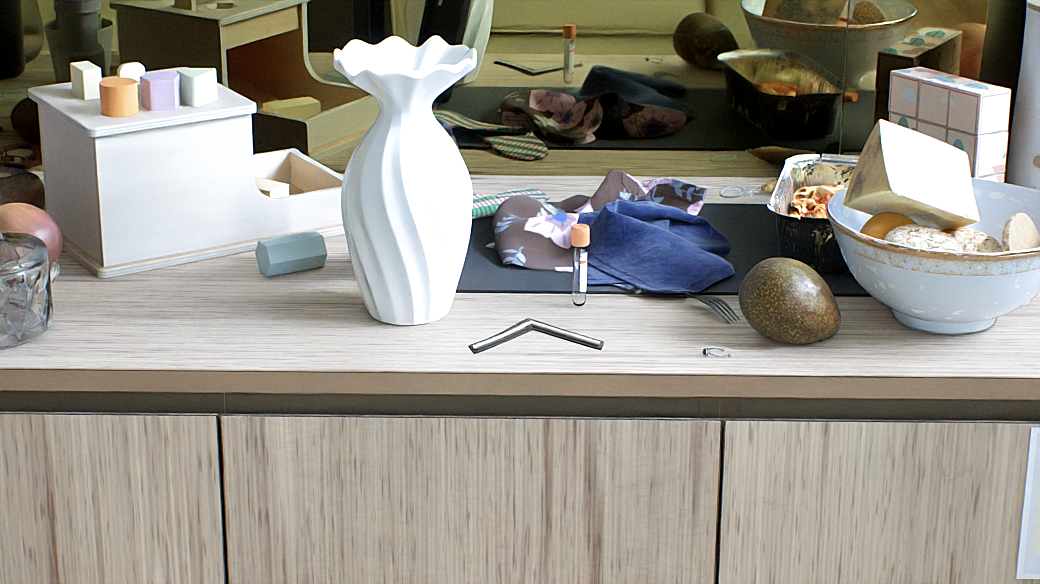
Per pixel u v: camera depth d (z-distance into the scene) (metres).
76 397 1.839
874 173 1.868
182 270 2.020
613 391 1.787
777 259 1.827
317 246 2.016
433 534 1.842
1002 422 1.799
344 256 2.062
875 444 1.807
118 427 1.809
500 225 2.074
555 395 1.832
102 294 1.956
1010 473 1.815
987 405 1.832
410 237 1.830
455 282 1.888
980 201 1.972
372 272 1.858
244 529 1.843
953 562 1.846
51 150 2.074
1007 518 1.831
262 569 1.857
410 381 1.786
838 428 1.802
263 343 1.840
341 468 1.821
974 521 1.832
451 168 1.839
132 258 2.014
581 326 1.884
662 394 1.788
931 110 2.188
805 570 1.851
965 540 1.839
